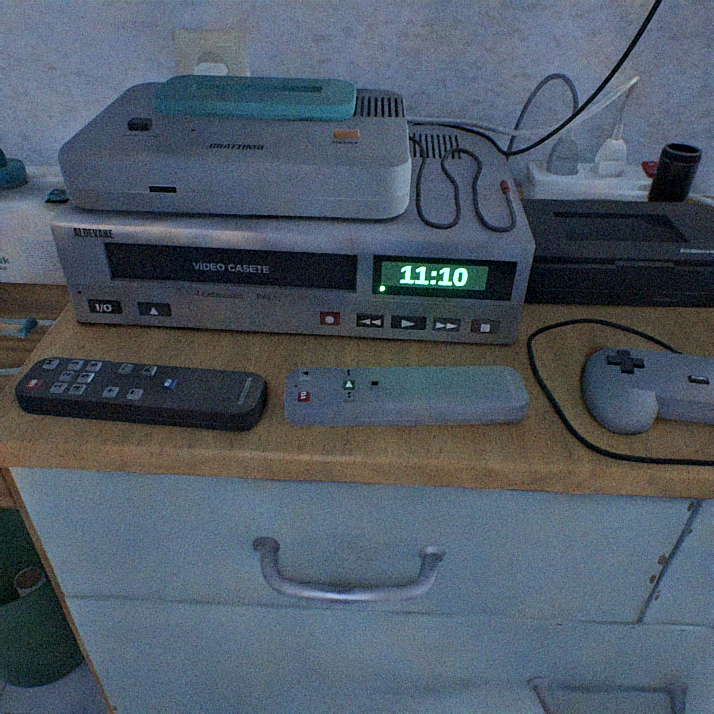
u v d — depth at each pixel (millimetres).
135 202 476
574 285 564
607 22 707
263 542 492
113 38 735
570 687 610
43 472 460
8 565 1145
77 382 449
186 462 431
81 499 476
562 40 719
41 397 437
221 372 460
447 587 524
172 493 468
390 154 476
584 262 554
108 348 513
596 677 597
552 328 549
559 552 492
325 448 430
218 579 529
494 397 445
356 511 472
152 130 505
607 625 546
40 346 513
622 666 584
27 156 822
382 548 497
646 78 739
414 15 710
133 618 567
